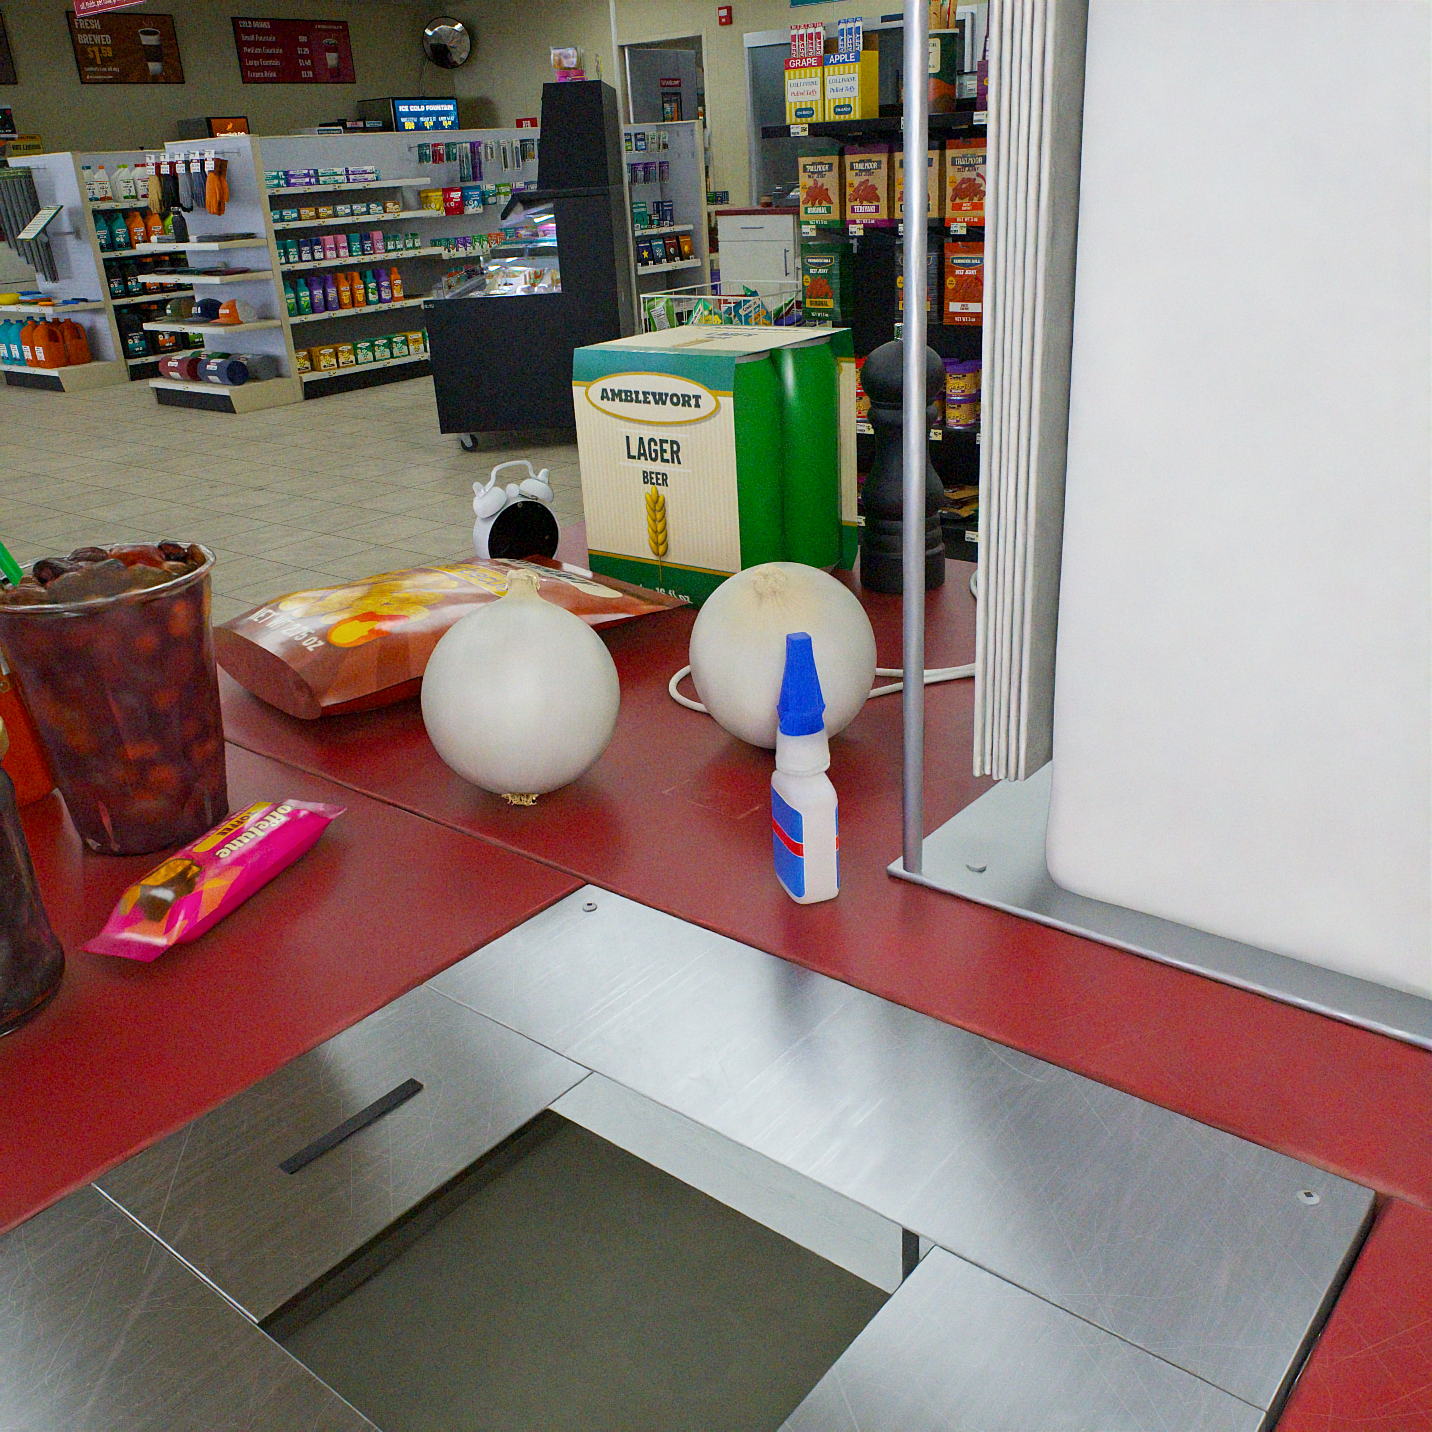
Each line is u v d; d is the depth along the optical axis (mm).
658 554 852
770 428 805
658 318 4436
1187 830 468
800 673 488
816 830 502
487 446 6189
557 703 573
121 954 493
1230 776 449
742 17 11331
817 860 507
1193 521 430
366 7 12735
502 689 568
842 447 899
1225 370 407
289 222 7540
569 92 5571
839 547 899
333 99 12671
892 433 833
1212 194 391
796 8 10989
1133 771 472
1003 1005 450
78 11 8012
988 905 506
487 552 914
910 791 514
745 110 11617
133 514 5305
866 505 858
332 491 5490
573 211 5626
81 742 556
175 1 11352
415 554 4519
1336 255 376
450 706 576
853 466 899
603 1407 358
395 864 566
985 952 480
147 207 9158
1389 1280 335
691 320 4349
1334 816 431
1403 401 378
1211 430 416
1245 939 467
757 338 838
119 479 5957
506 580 619
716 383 779
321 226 8034
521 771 582
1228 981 452
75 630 531
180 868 525
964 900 514
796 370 834
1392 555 395
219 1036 459
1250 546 421
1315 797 433
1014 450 464
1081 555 456
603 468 855
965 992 458
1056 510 479
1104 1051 425
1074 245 447
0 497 5743
